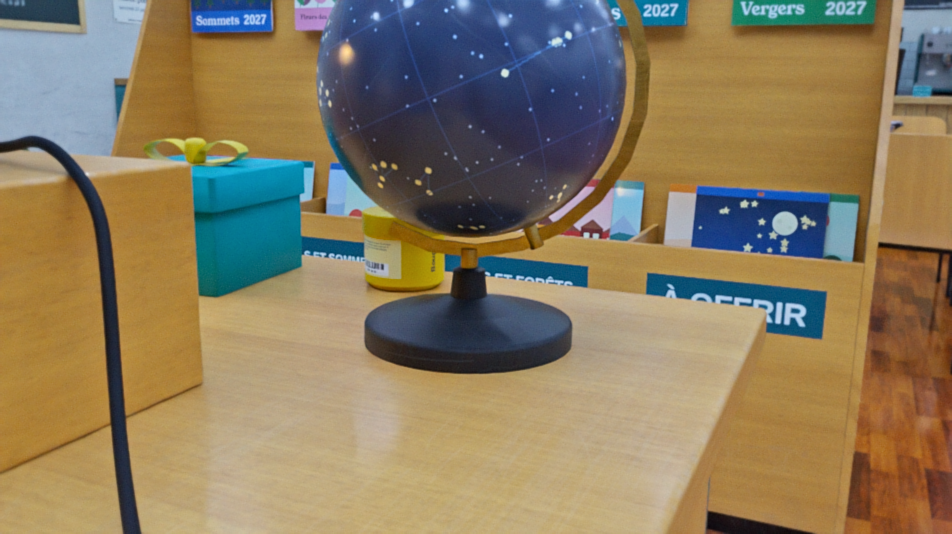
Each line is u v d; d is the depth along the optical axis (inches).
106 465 15.44
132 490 13.23
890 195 113.30
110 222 16.65
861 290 65.18
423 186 19.38
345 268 31.80
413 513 13.89
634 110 21.60
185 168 18.35
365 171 20.03
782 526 72.30
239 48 101.18
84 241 16.13
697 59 79.77
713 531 74.76
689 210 81.86
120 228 16.89
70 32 164.25
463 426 17.42
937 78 272.01
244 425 17.31
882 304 153.75
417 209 20.18
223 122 104.22
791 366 68.35
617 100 20.17
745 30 77.56
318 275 30.60
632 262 72.22
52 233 15.47
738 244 79.81
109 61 173.55
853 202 76.20
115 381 14.77
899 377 115.18
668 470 15.58
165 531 13.23
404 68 18.23
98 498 14.23
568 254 74.49
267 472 15.26
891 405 105.00
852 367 66.46
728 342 23.37
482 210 19.84
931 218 111.61
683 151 81.89
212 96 104.18
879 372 117.08
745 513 72.22
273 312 25.68
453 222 20.37
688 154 81.74
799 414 68.80
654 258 71.36
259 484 14.81
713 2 78.25
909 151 109.94
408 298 24.60
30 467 15.32
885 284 169.37
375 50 18.53
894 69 65.41
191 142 29.21
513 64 18.05
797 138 77.44
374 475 15.21
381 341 21.42
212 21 100.89
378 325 22.07
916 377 115.28
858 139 75.37
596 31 19.22
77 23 165.22
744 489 71.86
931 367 119.50
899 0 66.24
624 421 17.81
